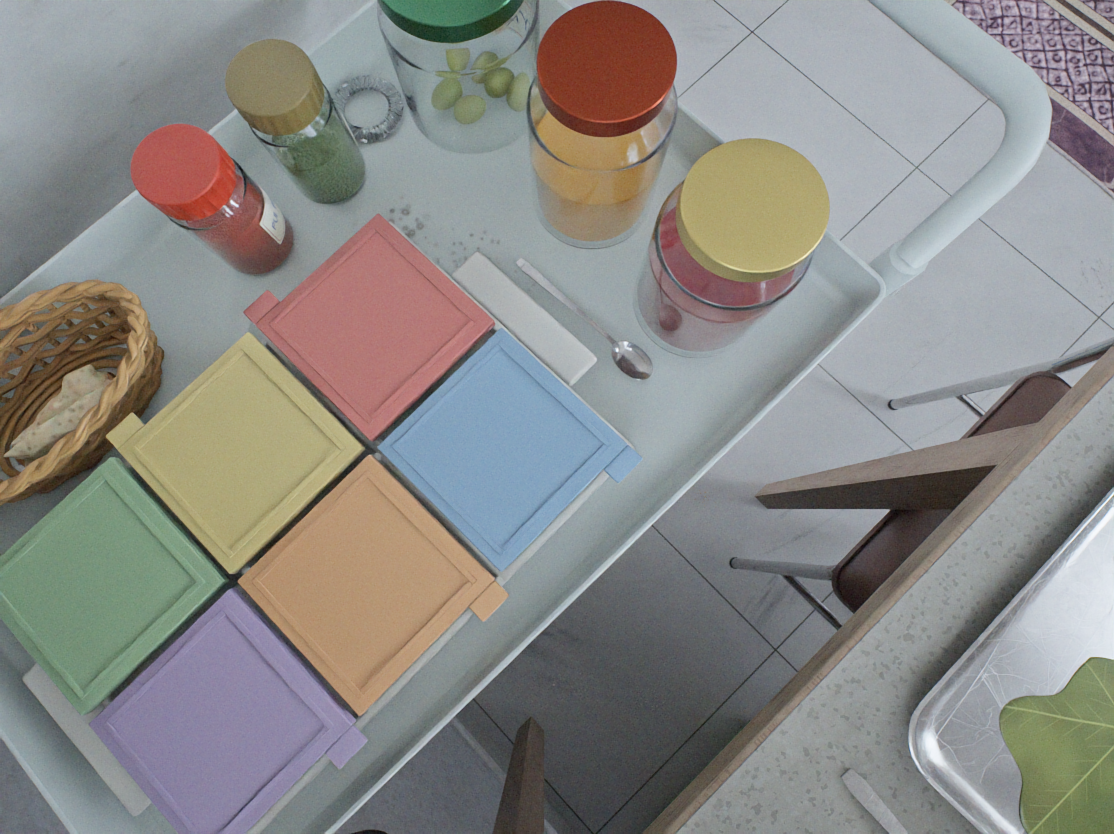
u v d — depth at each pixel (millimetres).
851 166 1228
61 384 372
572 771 1047
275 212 358
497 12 295
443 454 317
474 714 1067
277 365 328
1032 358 1150
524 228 386
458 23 293
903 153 1229
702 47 1284
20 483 316
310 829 328
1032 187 1209
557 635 1087
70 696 301
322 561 310
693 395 365
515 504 312
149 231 386
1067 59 1249
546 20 398
